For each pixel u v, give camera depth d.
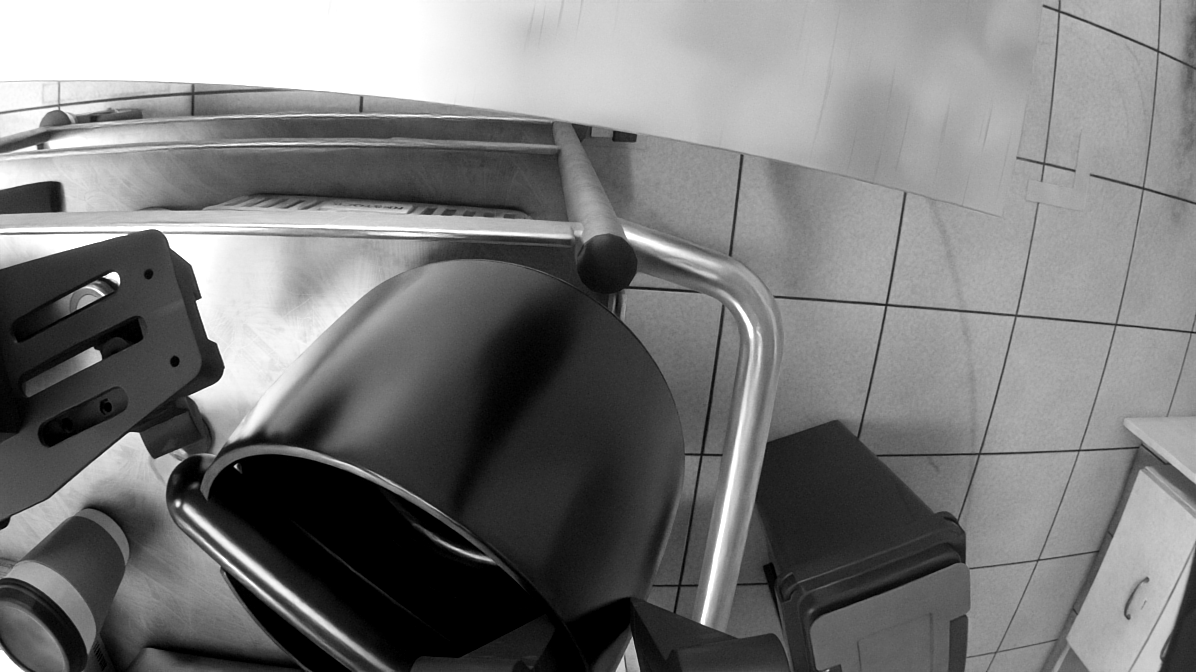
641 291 1.258
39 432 0.162
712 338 1.296
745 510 0.400
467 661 0.132
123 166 0.616
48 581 0.295
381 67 0.492
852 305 1.295
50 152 0.584
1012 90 0.526
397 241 0.337
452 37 0.489
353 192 0.649
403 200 0.655
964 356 1.350
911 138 0.536
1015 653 1.679
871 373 1.346
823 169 0.540
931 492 1.452
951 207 1.245
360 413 0.172
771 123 0.526
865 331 1.314
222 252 0.331
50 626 0.279
